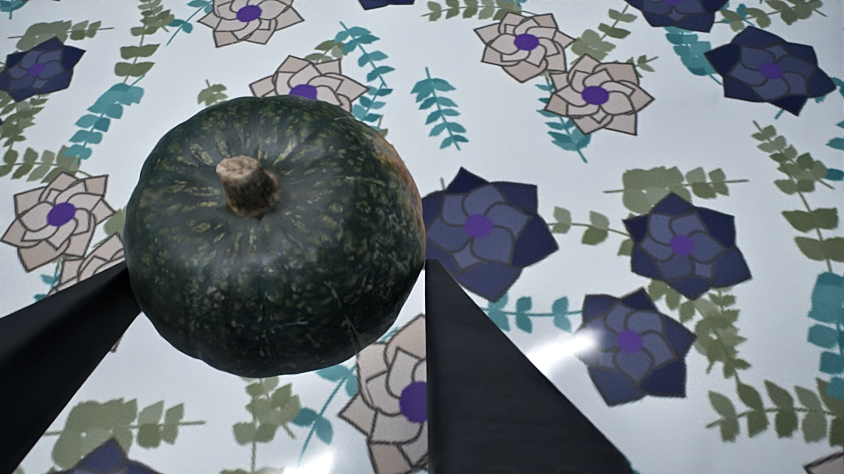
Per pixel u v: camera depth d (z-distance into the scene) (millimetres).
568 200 310
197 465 251
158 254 117
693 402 251
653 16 380
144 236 120
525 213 307
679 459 240
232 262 115
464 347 100
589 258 291
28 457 257
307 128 128
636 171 317
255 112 131
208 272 115
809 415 245
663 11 382
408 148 335
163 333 123
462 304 118
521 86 355
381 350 273
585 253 292
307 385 266
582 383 258
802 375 254
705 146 322
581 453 74
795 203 300
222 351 120
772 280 278
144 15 415
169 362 276
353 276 119
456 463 73
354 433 254
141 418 263
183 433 258
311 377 268
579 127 335
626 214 303
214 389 268
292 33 395
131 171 340
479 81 360
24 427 103
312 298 116
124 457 255
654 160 320
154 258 117
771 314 269
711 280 280
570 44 372
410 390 262
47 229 322
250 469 248
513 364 95
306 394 264
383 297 126
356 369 269
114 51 397
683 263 286
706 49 362
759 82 344
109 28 410
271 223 119
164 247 117
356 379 266
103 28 411
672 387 255
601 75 356
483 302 282
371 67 372
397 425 254
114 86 379
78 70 389
